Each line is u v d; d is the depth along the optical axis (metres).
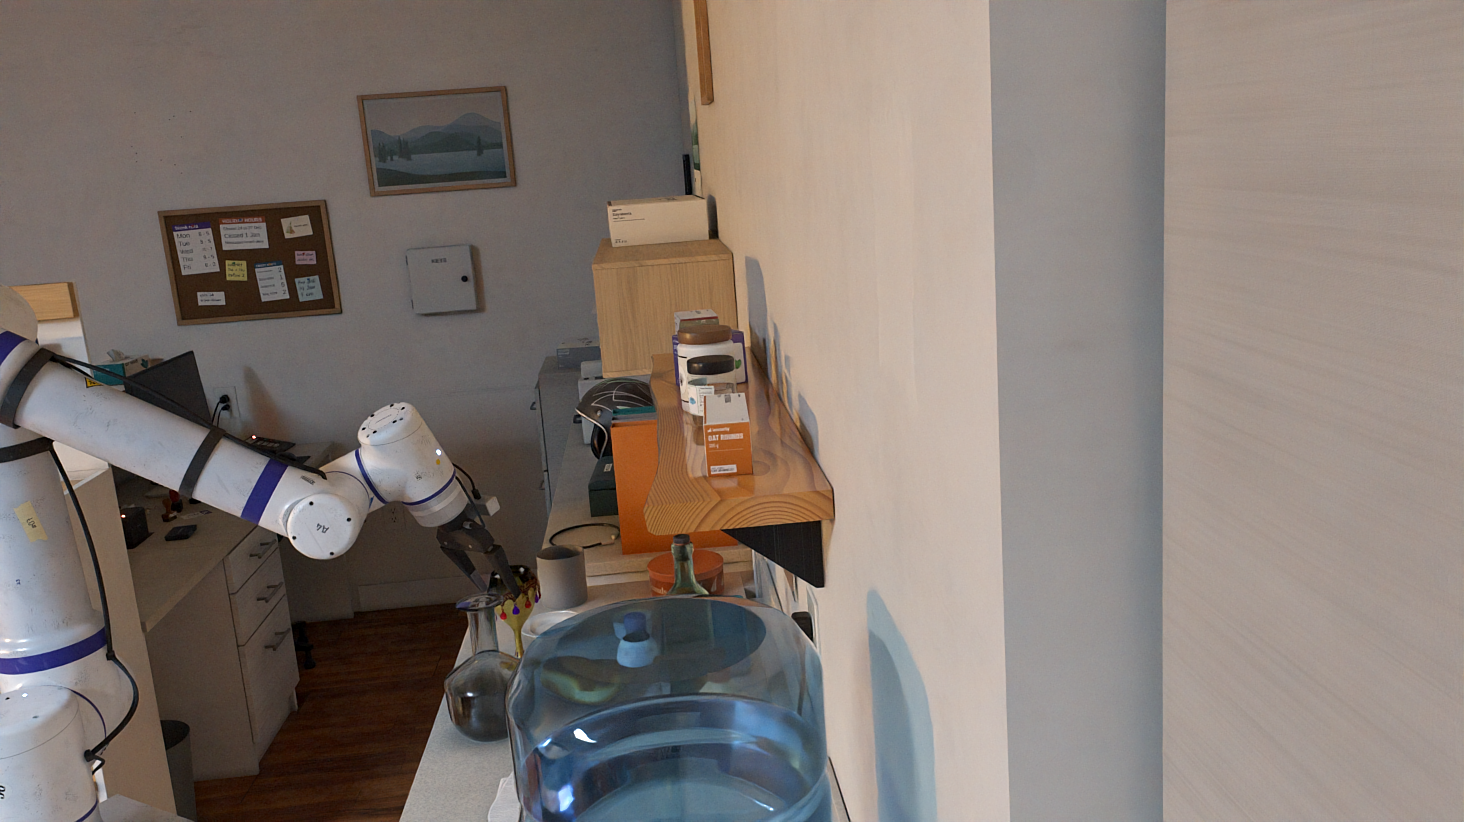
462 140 4.710
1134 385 0.683
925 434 0.871
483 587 2.152
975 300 0.707
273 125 4.648
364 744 3.900
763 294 2.000
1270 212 0.536
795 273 1.547
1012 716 0.720
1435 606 0.446
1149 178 0.659
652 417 2.757
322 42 4.600
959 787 0.863
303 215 4.718
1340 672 0.513
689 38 3.616
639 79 4.721
